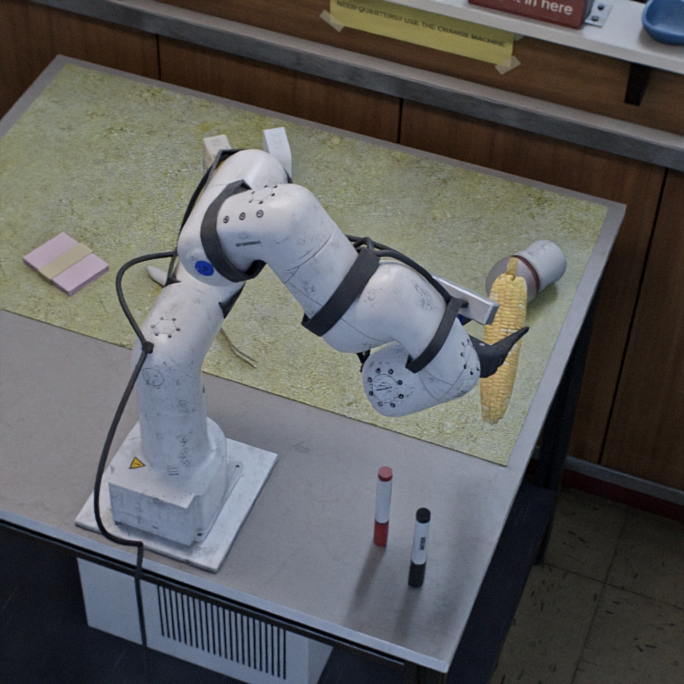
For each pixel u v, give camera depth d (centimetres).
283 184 152.7
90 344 209.1
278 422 200.3
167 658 248.3
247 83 259.7
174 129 241.0
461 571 184.9
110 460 195.3
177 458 181.3
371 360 161.6
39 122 241.3
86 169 233.8
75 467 194.4
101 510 188.6
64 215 226.5
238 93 262.0
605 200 232.3
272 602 181.2
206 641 241.4
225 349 208.8
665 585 288.9
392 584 183.3
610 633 281.3
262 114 244.5
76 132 239.9
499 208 230.0
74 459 195.2
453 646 177.6
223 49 252.7
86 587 243.8
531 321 213.9
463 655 250.1
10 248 221.4
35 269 217.6
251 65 256.7
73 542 188.7
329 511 190.6
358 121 256.2
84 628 251.8
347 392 203.9
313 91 255.5
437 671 180.0
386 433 199.5
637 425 280.3
